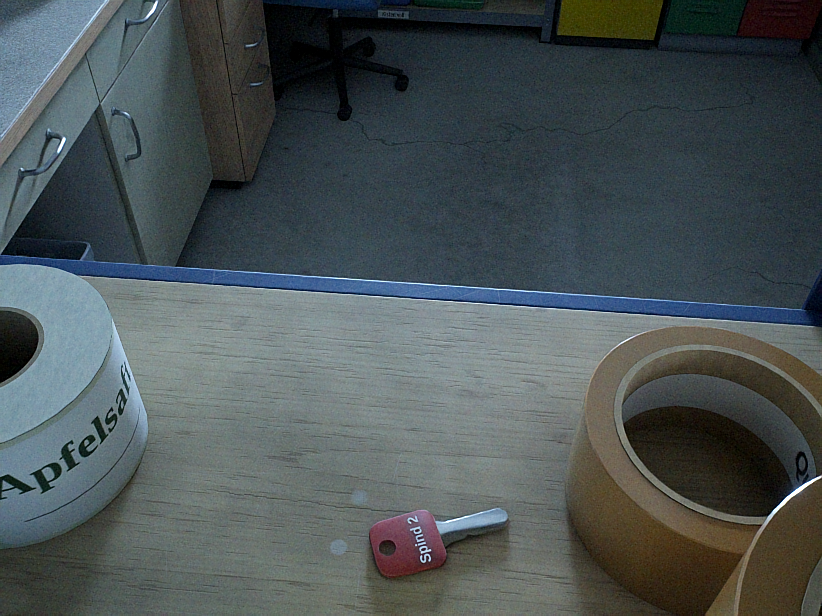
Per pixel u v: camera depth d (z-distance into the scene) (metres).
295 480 0.331
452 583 0.301
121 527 0.315
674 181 2.837
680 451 0.343
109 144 1.870
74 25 1.648
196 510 0.321
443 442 0.345
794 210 2.733
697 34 3.426
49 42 1.597
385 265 2.515
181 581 0.300
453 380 0.369
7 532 0.300
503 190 2.788
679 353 0.317
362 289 0.410
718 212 2.720
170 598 0.295
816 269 2.529
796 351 0.384
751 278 2.496
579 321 0.395
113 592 0.297
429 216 2.685
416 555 0.306
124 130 1.927
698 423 0.348
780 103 3.205
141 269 0.419
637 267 2.524
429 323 0.393
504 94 3.224
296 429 0.348
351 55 3.259
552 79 3.309
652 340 0.320
